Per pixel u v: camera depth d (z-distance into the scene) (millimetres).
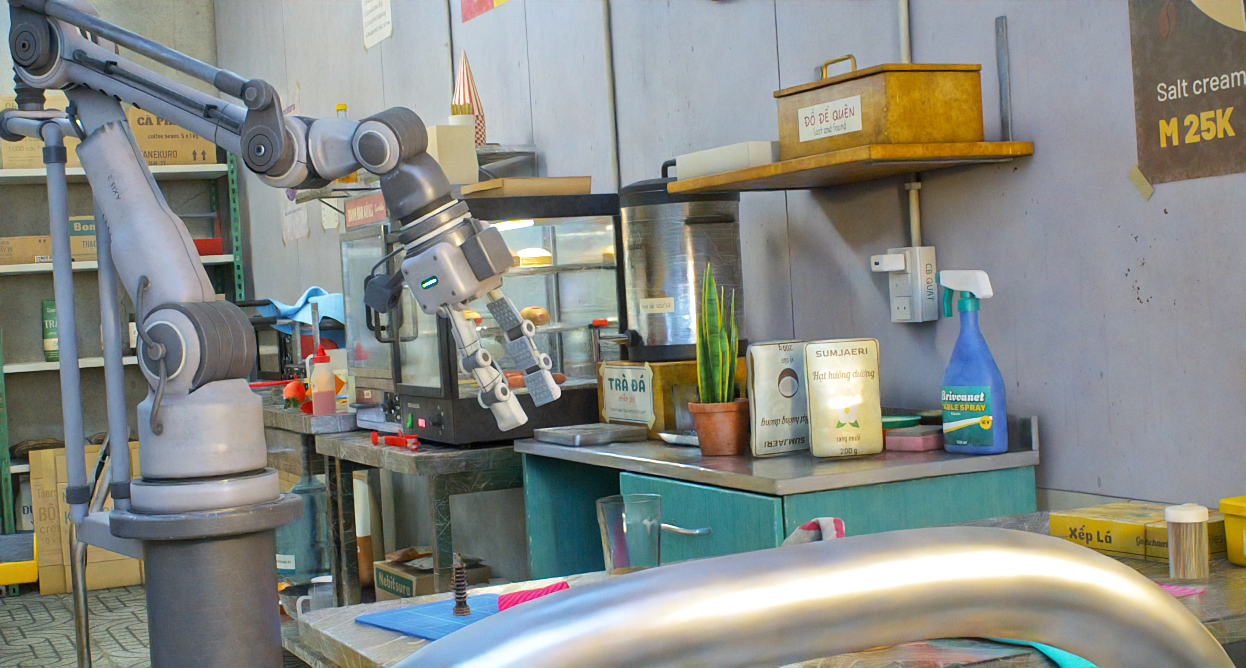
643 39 3648
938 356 2742
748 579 446
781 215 3166
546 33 4132
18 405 7237
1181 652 518
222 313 1505
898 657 1466
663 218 3079
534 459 3217
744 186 2859
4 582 3160
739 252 3148
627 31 3717
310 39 6121
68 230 1666
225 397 1483
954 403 2501
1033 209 2501
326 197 5418
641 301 3115
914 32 2744
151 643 1496
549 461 3230
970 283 2483
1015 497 2485
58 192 1659
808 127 2602
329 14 5872
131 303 7429
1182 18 2201
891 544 474
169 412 1467
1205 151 2180
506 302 1437
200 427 1466
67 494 1666
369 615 1802
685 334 3079
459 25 4689
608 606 426
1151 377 2299
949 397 2510
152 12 7465
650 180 3110
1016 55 2514
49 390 7289
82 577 3224
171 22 7499
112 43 1583
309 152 1416
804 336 3119
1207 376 2204
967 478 2451
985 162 2598
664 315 3087
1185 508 1727
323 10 5938
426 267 1383
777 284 3197
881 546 472
